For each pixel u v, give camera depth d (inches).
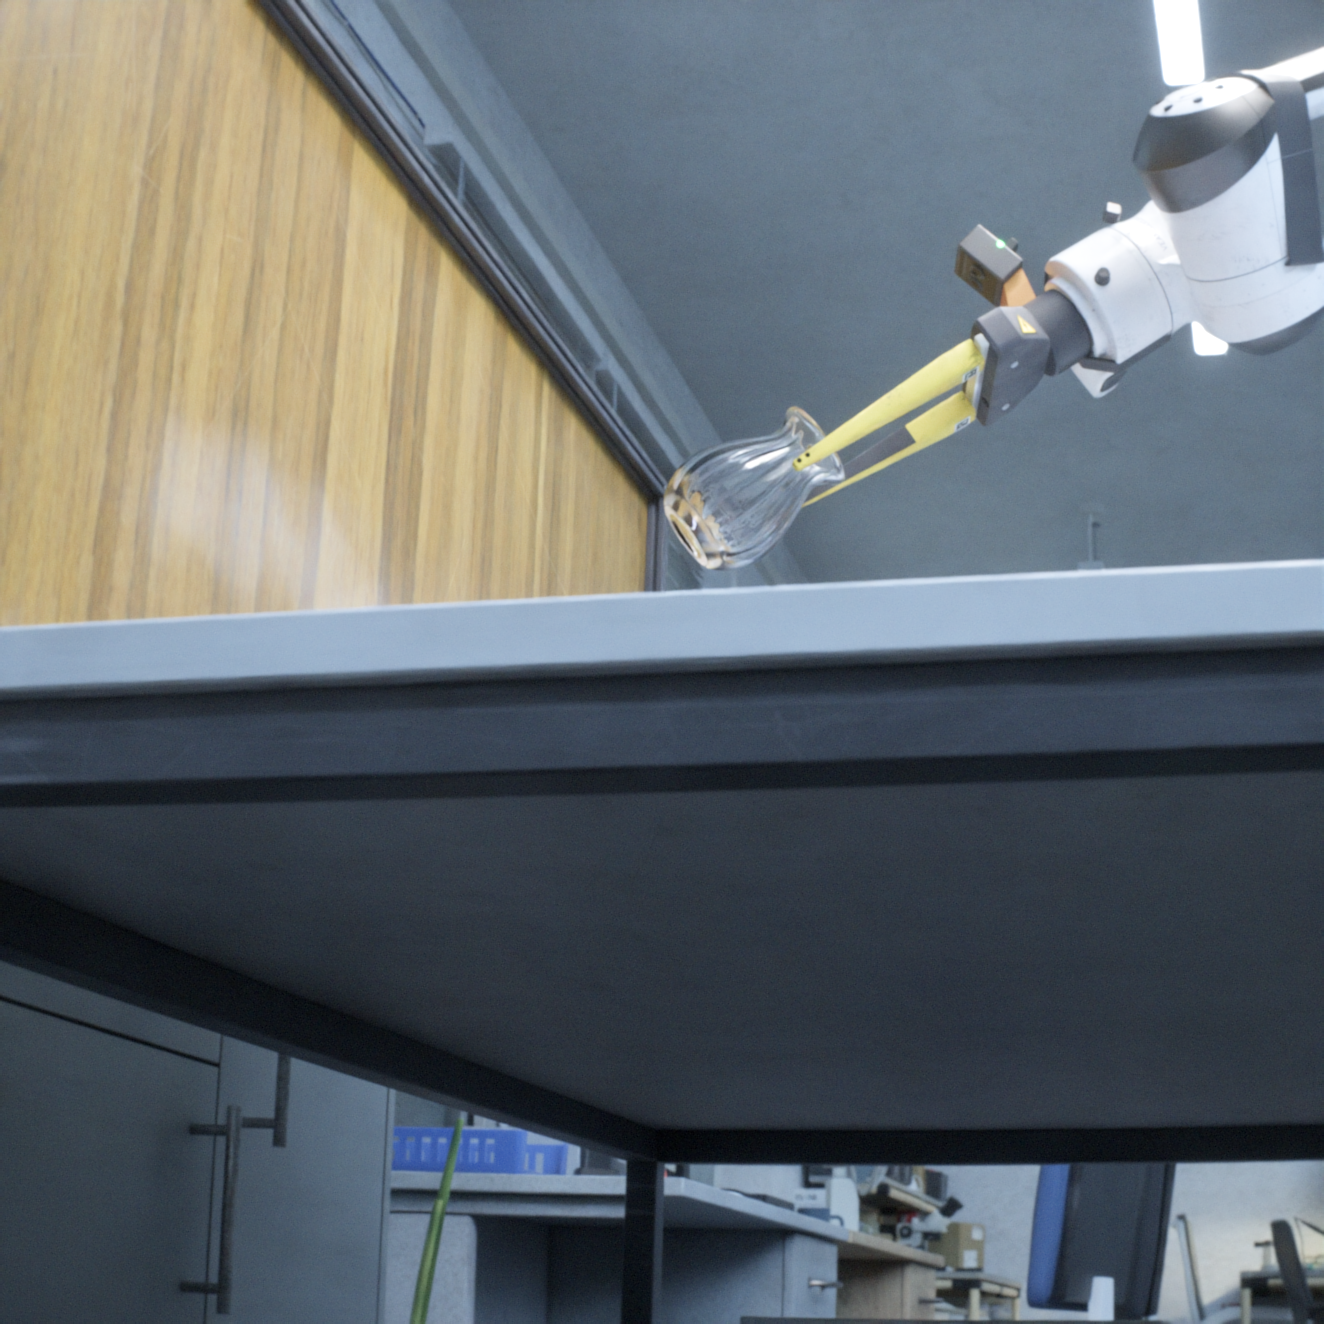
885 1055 66.88
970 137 189.04
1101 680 28.55
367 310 70.20
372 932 49.70
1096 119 185.14
